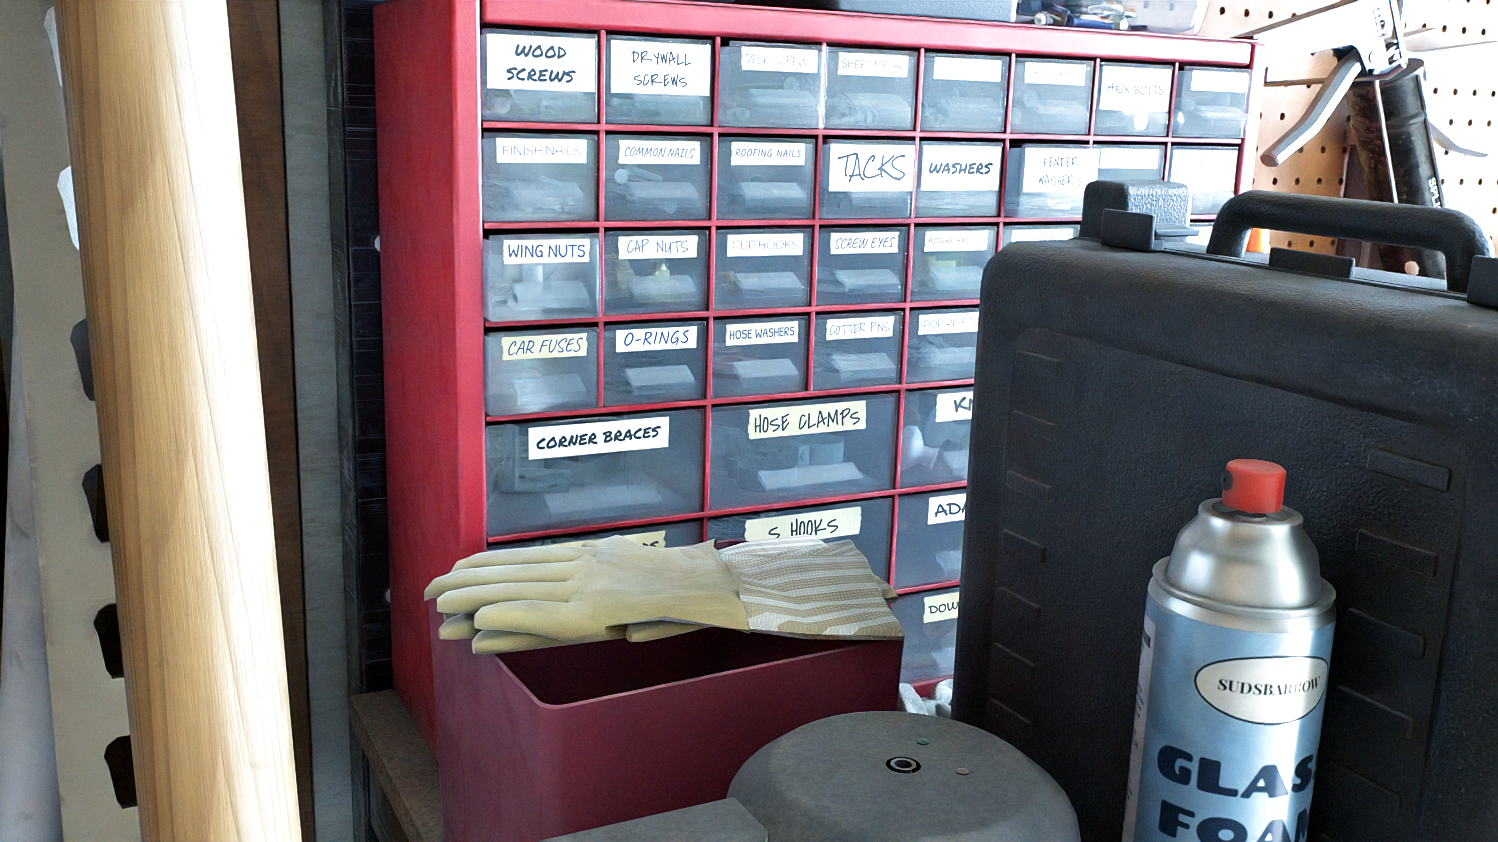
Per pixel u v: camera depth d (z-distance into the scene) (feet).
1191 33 3.375
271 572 1.041
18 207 1.088
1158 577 1.510
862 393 2.657
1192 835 1.492
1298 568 1.441
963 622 2.214
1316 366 1.558
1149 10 3.300
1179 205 2.158
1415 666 1.484
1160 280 1.792
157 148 0.955
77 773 1.202
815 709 1.901
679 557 2.061
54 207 1.100
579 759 1.724
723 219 2.309
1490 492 1.380
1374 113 3.284
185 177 0.967
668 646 2.329
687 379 2.418
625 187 2.330
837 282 2.520
